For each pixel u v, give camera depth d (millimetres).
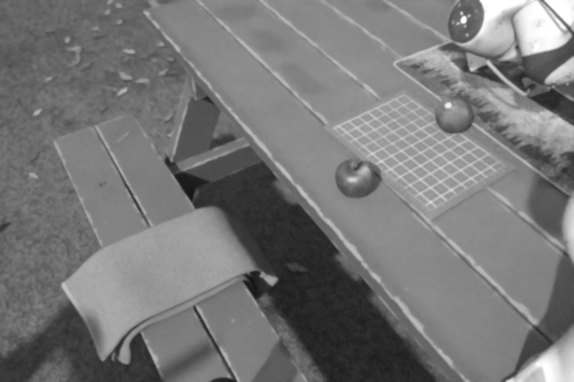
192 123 1419
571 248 438
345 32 1302
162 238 1174
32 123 2243
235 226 1257
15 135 2190
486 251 837
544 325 746
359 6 1394
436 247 842
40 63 2561
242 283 1158
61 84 2438
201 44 1271
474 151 989
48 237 1814
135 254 1146
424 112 1071
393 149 995
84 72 2503
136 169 1411
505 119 1055
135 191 1354
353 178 872
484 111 1073
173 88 2406
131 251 1148
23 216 1881
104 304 1099
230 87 1148
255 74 1182
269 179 1995
